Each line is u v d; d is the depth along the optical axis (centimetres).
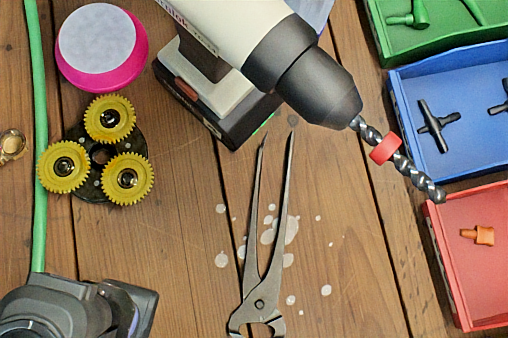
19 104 65.5
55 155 61.5
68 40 62.8
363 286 61.5
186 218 62.5
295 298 60.6
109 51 62.7
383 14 71.9
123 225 61.8
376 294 61.3
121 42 63.1
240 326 59.3
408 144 63.1
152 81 67.4
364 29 71.5
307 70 43.0
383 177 65.5
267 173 64.8
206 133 65.8
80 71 62.2
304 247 62.4
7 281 59.2
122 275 60.2
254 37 43.0
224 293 60.3
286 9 44.5
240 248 61.9
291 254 62.0
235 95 59.8
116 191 60.8
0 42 67.7
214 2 43.5
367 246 62.9
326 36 70.8
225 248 61.8
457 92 69.1
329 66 43.5
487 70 70.3
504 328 61.0
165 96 66.9
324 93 42.6
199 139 65.5
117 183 61.0
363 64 69.9
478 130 67.7
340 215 63.8
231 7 43.3
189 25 45.2
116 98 63.8
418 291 61.6
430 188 42.3
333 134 66.8
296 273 61.4
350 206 64.2
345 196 64.5
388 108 68.3
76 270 60.4
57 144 61.6
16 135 62.9
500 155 66.8
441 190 42.5
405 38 71.0
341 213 63.9
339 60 70.1
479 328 56.6
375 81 69.3
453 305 60.1
